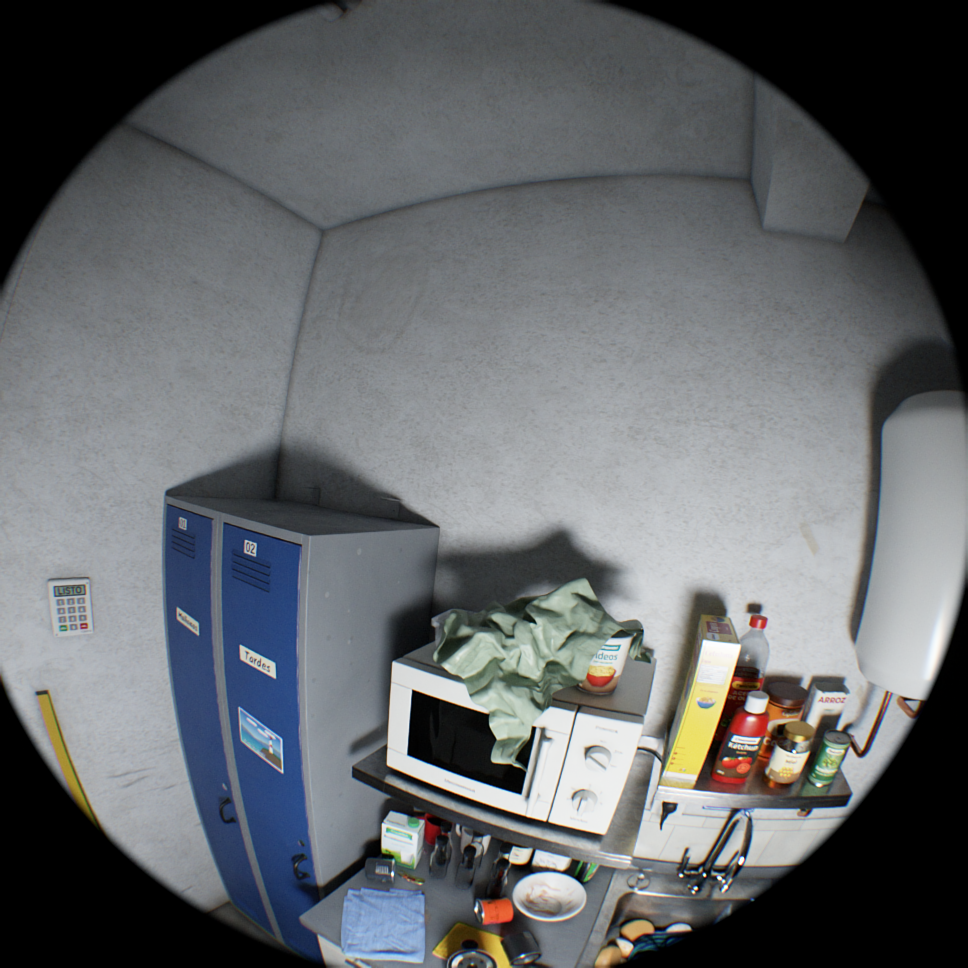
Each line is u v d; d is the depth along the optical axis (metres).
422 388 1.182
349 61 0.599
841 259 0.694
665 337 0.911
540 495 1.028
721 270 0.847
